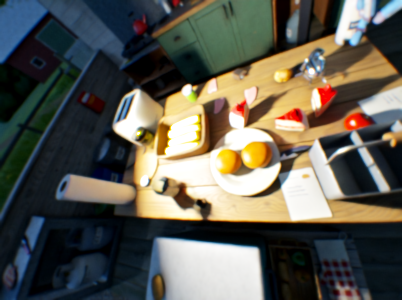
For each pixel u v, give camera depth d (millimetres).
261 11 1356
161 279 616
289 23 1610
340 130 419
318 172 381
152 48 1691
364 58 471
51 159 1521
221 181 500
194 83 2327
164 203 591
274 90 582
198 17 1409
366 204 330
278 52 1801
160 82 2394
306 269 676
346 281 607
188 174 598
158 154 643
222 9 1346
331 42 555
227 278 534
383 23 1336
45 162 1470
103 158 1754
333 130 428
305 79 540
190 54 1765
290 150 450
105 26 1945
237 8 1340
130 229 1677
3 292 980
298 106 509
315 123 459
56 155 1568
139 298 1293
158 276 618
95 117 2043
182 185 589
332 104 460
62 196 446
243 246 567
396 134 201
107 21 1882
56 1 1648
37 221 1156
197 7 1316
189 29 1509
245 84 666
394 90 393
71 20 1853
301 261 661
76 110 1828
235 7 1333
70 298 1159
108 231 1630
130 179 749
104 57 2311
